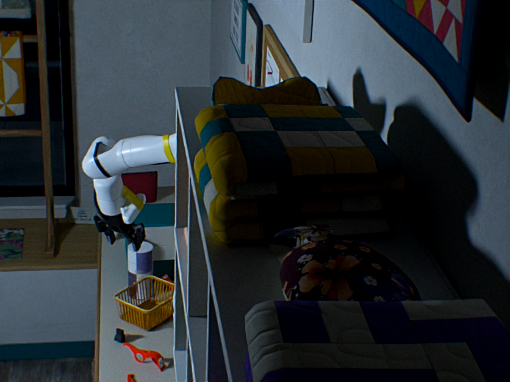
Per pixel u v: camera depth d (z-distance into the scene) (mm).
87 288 4165
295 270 1109
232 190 1250
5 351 4222
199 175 1400
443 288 1195
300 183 1269
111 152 2279
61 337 4242
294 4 2137
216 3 4009
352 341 891
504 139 1046
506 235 1045
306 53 2128
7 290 4116
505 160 1044
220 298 1150
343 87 1786
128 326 2802
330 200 1288
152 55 4283
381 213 1306
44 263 4109
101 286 3007
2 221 4460
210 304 1267
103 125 4379
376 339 897
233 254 1254
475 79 1045
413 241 1311
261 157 1252
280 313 934
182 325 2080
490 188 1088
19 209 4483
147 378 2571
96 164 2294
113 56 4261
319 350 874
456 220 1199
